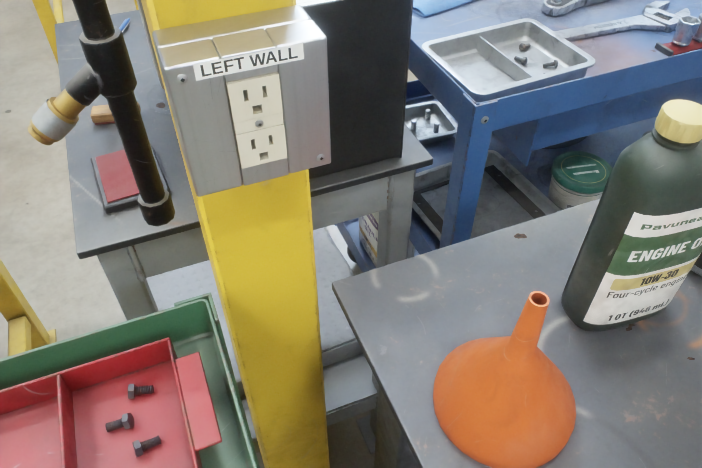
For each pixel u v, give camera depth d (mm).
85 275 1745
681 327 564
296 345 689
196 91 364
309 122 412
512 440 455
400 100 719
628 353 544
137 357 529
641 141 437
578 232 656
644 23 1009
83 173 766
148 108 873
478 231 1146
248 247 550
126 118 460
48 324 1620
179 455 485
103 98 893
